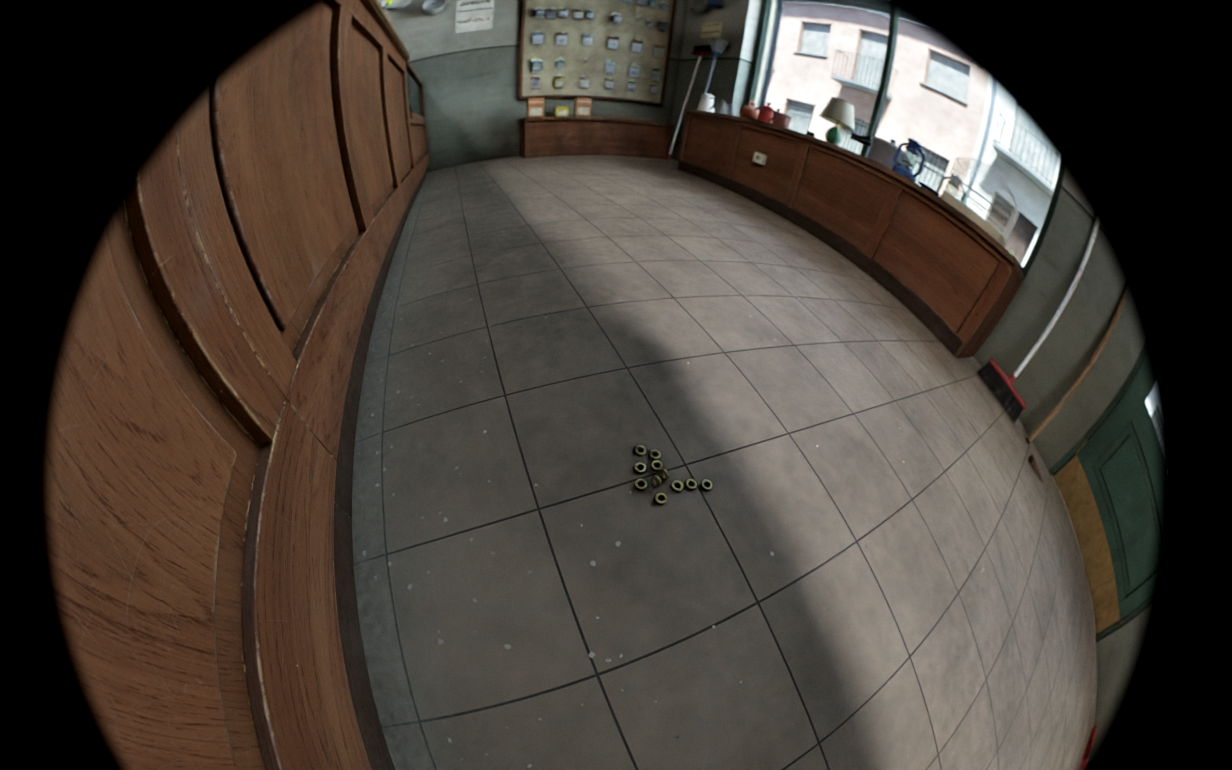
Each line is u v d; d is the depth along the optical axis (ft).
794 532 1.364
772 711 0.988
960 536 1.400
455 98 4.506
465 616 1.115
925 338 2.786
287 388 0.754
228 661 0.338
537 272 2.347
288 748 0.350
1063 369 1.377
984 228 1.458
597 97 5.614
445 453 1.452
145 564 0.179
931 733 0.835
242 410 0.536
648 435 1.569
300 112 0.391
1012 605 1.133
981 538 1.400
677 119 6.472
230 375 0.471
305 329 0.931
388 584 1.137
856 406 1.845
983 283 1.881
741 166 4.673
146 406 0.203
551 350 1.838
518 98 5.149
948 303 2.547
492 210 3.355
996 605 1.148
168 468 0.275
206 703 0.215
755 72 3.537
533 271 2.355
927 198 1.966
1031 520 1.533
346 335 1.271
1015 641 0.992
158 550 0.221
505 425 1.549
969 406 2.200
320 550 0.807
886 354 2.304
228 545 0.455
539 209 3.339
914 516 1.449
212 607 0.335
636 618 1.159
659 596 1.204
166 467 0.269
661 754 0.915
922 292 2.872
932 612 1.163
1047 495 1.771
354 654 0.917
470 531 1.279
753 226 3.719
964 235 1.788
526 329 1.935
